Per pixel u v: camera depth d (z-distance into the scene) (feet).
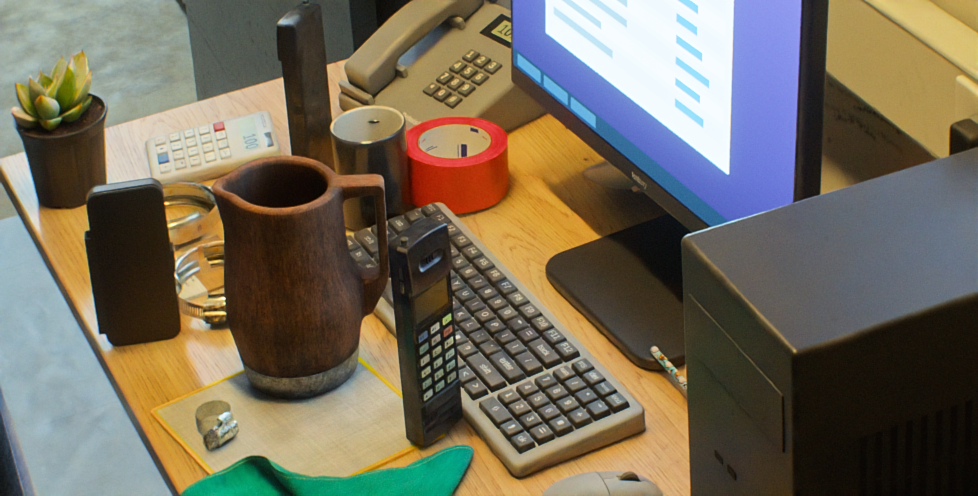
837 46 7.311
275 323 7.231
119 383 7.561
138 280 7.649
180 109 9.138
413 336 6.950
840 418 5.211
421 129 8.438
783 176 6.738
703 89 7.051
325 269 7.235
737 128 6.917
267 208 7.126
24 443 11.912
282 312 7.221
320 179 7.360
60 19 16.215
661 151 7.356
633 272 7.792
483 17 9.049
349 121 8.276
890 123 7.121
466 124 8.464
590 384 7.199
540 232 8.140
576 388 7.181
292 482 6.909
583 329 7.608
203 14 13.537
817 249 5.450
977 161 5.733
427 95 8.804
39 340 12.725
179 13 16.127
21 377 12.430
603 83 7.616
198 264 8.056
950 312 5.222
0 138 14.787
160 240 7.602
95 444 11.858
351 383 7.435
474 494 6.914
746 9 6.745
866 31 7.123
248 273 7.218
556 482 6.745
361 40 11.217
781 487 5.305
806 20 6.482
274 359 7.294
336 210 7.235
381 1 11.766
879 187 5.664
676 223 8.034
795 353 5.107
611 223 8.152
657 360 7.354
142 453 11.761
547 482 6.935
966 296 5.236
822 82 6.568
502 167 8.299
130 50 15.701
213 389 7.467
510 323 7.515
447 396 7.136
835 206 5.606
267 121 8.841
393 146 8.107
